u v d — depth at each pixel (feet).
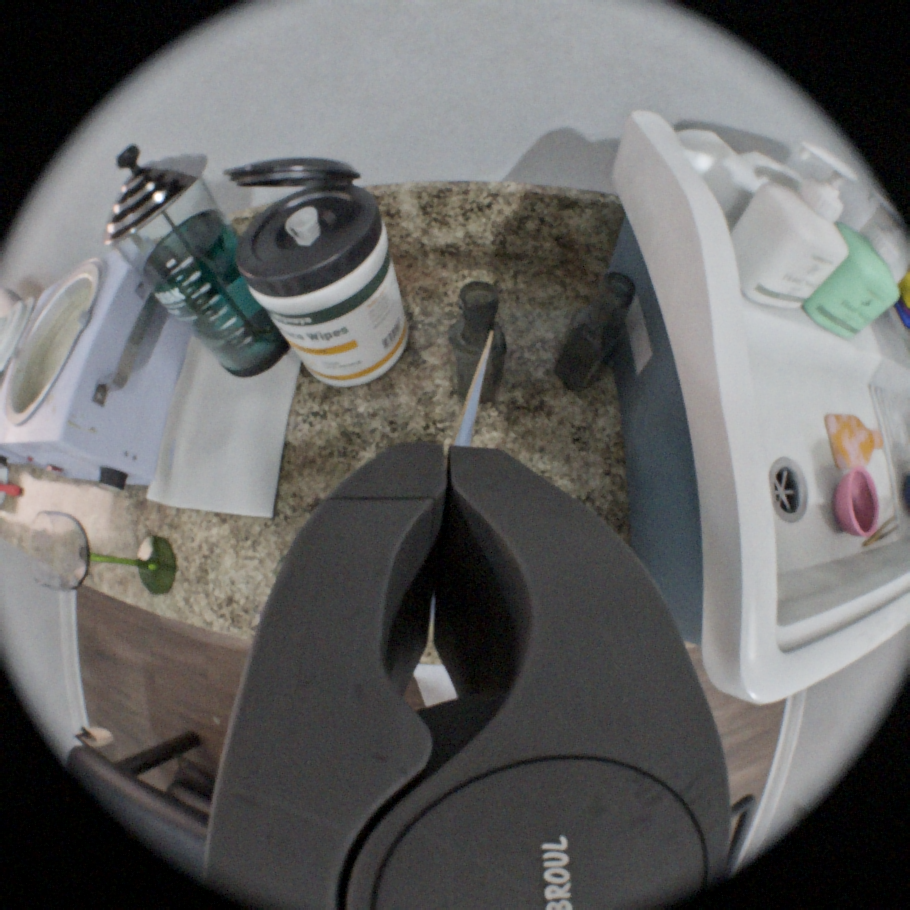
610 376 1.191
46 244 0.968
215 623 0.973
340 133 0.995
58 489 1.113
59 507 1.086
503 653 0.210
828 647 0.351
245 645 3.625
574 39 0.605
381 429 1.151
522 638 0.172
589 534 0.219
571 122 0.936
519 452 1.121
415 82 0.813
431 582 0.310
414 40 0.650
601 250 1.263
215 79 0.628
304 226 0.769
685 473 0.705
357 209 0.746
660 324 0.792
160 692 3.343
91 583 0.991
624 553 0.204
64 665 3.017
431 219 1.178
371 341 1.018
